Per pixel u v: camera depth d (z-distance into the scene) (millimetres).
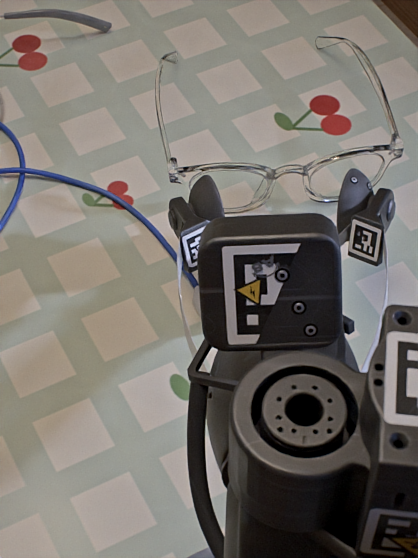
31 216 672
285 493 320
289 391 327
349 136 709
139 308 629
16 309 630
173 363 607
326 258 406
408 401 299
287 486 316
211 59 754
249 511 342
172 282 640
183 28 774
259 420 344
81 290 637
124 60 755
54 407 591
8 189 685
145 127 716
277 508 329
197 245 575
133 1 793
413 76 742
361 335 616
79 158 700
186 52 759
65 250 655
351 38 766
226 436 431
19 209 675
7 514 554
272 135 710
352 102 728
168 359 608
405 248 653
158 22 779
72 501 557
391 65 749
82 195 681
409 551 327
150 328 621
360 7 786
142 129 715
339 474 313
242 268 409
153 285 639
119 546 543
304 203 675
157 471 567
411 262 647
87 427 583
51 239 661
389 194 588
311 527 337
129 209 670
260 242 405
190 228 570
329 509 330
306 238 403
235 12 784
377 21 777
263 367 333
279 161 696
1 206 677
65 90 738
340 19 778
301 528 337
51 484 563
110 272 645
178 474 566
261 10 785
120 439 579
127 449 575
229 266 409
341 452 315
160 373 603
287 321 417
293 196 679
